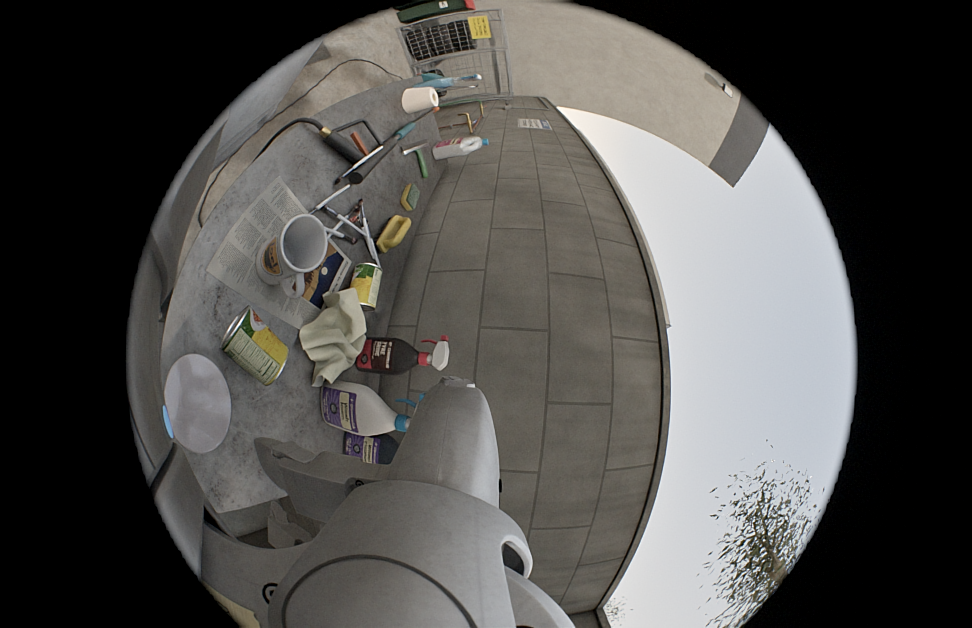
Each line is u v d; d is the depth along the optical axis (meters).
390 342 0.445
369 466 0.066
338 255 0.336
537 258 0.608
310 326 0.284
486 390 0.550
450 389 0.103
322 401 0.327
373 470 0.064
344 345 0.346
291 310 0.243
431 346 0.589
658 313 0.524
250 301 0.149
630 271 0.570
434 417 0.073
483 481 0.054
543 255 0.608
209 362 0.057
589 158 0.726
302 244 0.195
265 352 0.157
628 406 0.498
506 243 0.630
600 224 0.616
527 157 0.748
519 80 0.963
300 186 0.161
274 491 0.163
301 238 0.185
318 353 0.301
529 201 0.665
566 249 0.605
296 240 0.185
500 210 0.666
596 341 0.542
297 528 0.068
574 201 0.649
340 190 0.247
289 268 0.156
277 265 0.148
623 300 0.555
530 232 0.631
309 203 0.203
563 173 0.697
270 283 0.176
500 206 0.671
